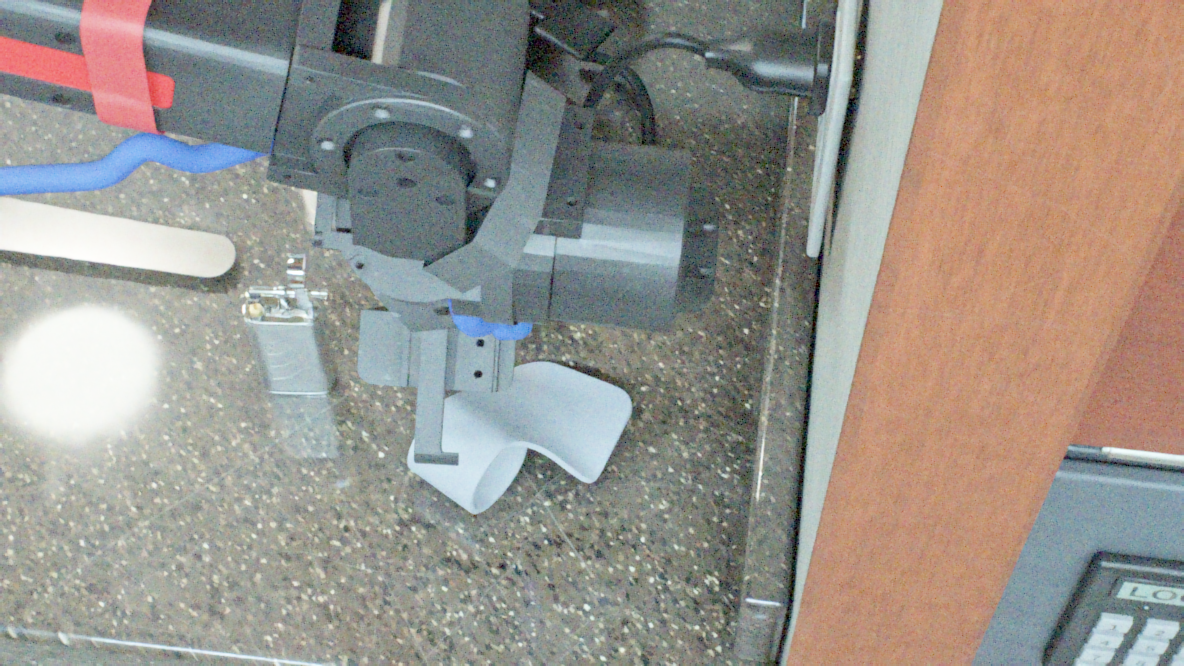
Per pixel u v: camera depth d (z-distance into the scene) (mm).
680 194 649
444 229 616
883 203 543
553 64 962
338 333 887
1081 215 470
